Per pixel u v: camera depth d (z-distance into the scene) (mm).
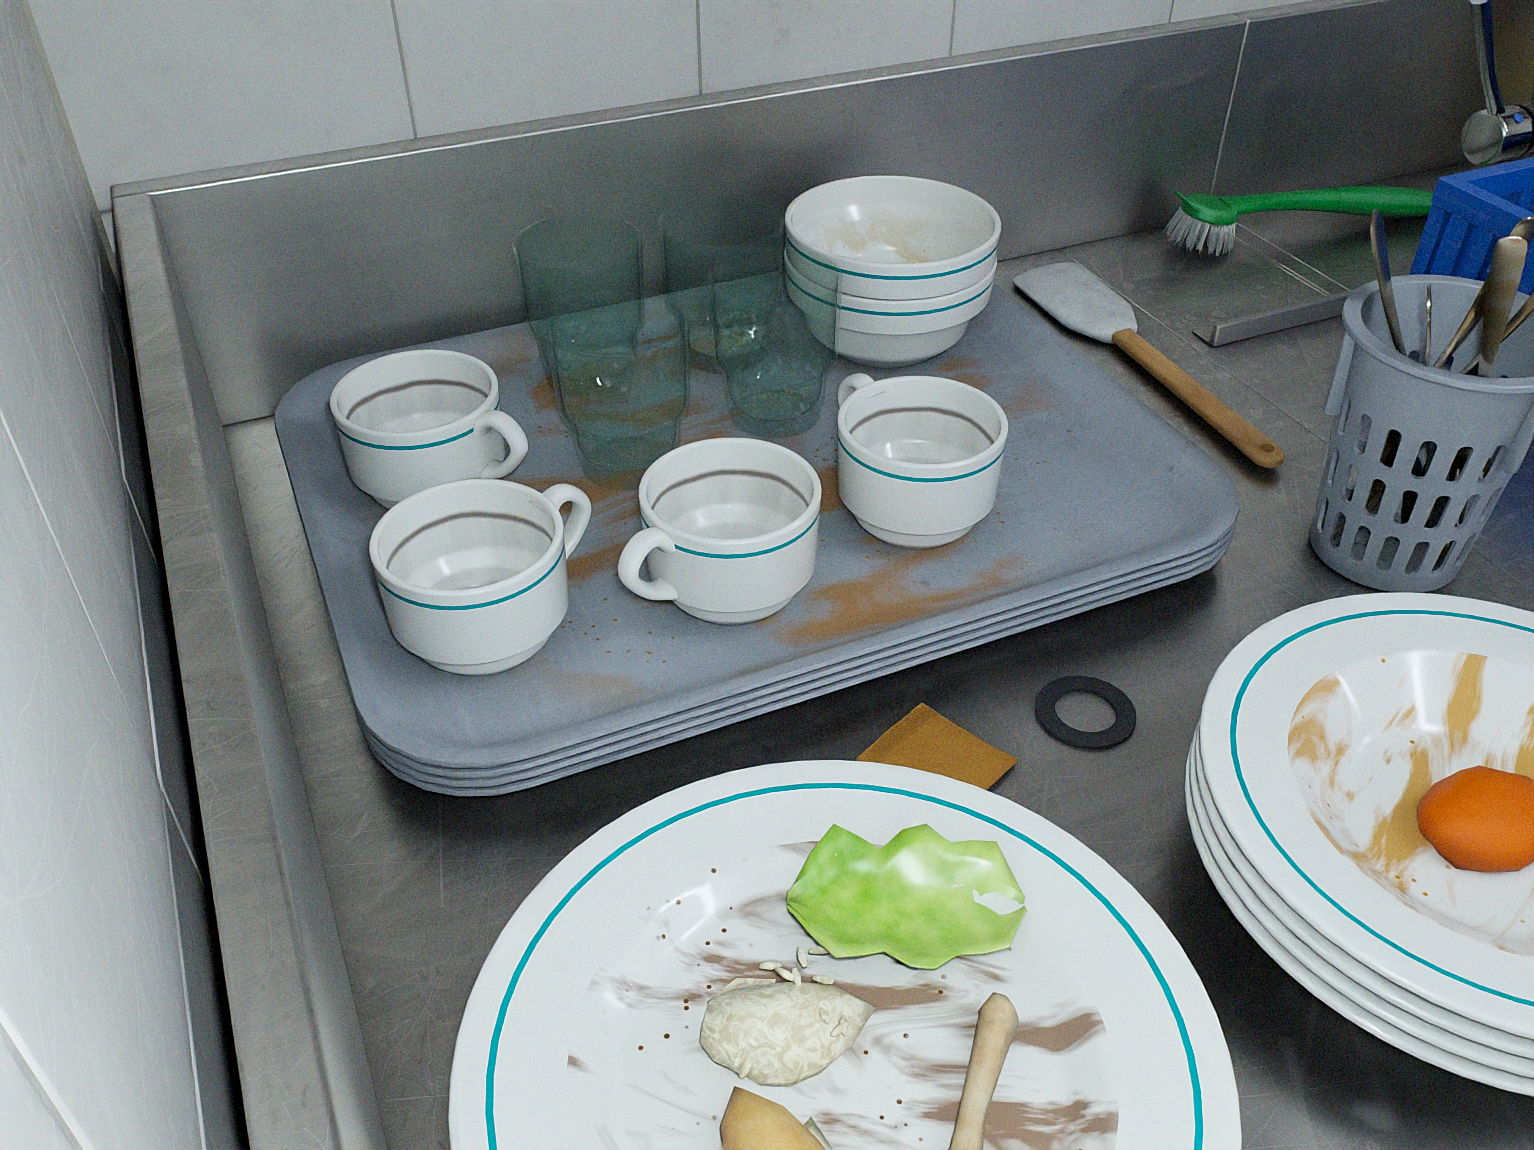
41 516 338
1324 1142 459
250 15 706
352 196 761
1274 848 477
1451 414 609
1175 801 578
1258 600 683
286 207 749
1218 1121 409
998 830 500
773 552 592
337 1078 336
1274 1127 463
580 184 813
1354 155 1070
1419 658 563
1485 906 488
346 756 599
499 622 571
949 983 465
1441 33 1032
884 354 795
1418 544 715
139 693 420
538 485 722
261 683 480
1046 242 991
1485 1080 439
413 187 772
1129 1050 433
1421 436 623
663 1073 439
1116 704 621
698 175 842
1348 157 1068
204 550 472
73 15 673
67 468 402
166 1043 309
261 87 728
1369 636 569
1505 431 613
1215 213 966
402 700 590
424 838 562
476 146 773
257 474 770
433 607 560
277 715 524
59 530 359
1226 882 500
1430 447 669
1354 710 552
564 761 562
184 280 750
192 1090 324
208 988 390
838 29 848
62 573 345
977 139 913
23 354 380
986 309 865
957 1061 442
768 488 657
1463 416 608
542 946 460
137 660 435
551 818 571
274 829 374
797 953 475
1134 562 648
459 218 794
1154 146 980
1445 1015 435
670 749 602
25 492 327
